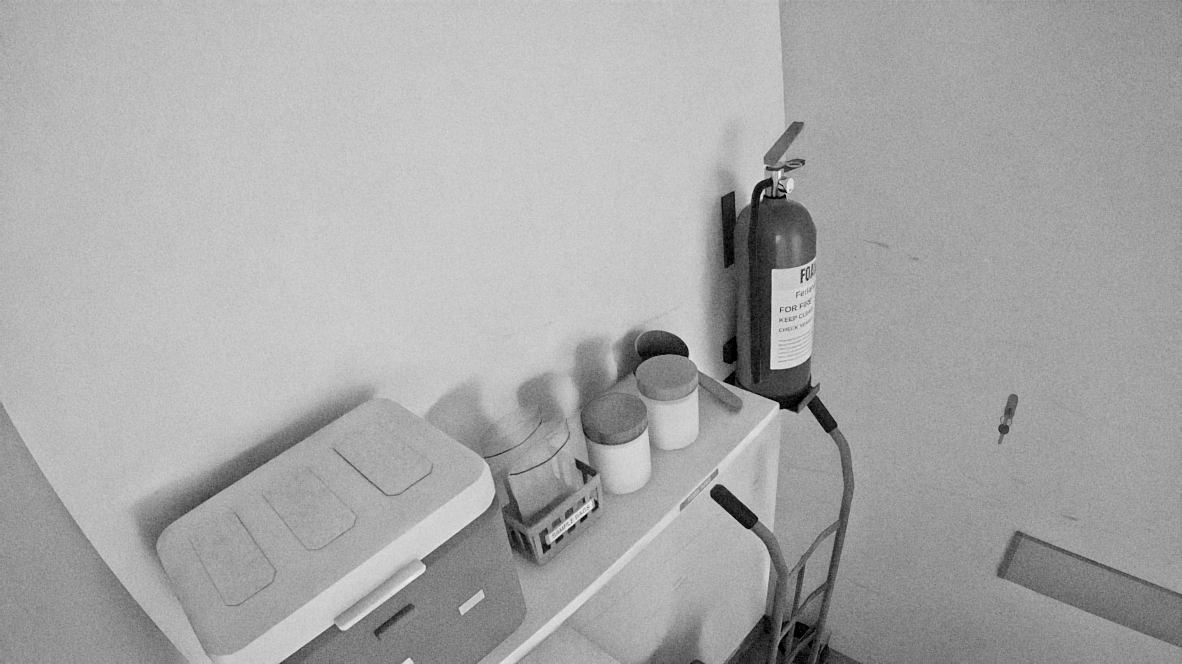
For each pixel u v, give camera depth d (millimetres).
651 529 761
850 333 1332
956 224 1053
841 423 1459
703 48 963
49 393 433
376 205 646
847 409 1428
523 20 706
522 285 832
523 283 833
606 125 859
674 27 900
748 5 1020
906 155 1063
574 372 956
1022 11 785
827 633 1788
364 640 484
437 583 533
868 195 1157
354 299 659
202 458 568
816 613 1842
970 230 1037
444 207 710
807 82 1132
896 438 1361
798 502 1682
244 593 439
